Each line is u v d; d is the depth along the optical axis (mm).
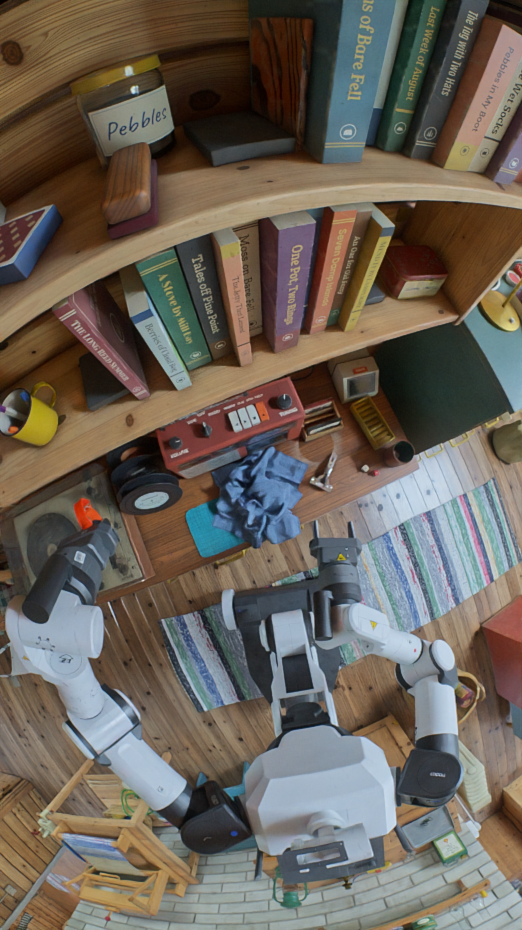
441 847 501
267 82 122
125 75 78
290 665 859
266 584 1539
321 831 256
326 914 337
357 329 446
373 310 453
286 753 444
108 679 1426
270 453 875
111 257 153
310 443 899
